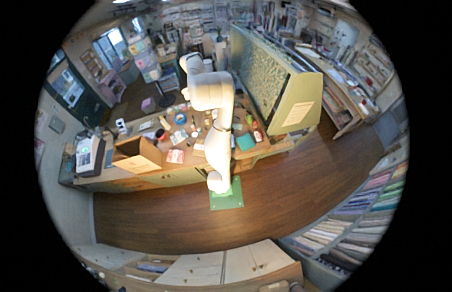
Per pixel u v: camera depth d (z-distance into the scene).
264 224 1.377
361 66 1.711
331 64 1.779
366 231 0.403
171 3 2.643
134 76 3.183
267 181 1.661
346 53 1.950
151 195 1.626
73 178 0.791
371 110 1.149
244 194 1.601
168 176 1.016
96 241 1.085
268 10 3.108
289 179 1.642
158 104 2.518
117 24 2.299
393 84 0.882
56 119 0.884
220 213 1.494
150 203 1.565
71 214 0.853
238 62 1.540
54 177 0.745
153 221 1.432
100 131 0.839
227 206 1.525
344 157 1.688
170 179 1.211
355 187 1.377
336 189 1.447
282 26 3.083
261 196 1.568
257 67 1.050
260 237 1.292
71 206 0.926
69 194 0.978
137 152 0.870
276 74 0.808
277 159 1.806
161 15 3.052
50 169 0.693
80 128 1.562
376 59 1.100
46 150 0.660
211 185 0.524
